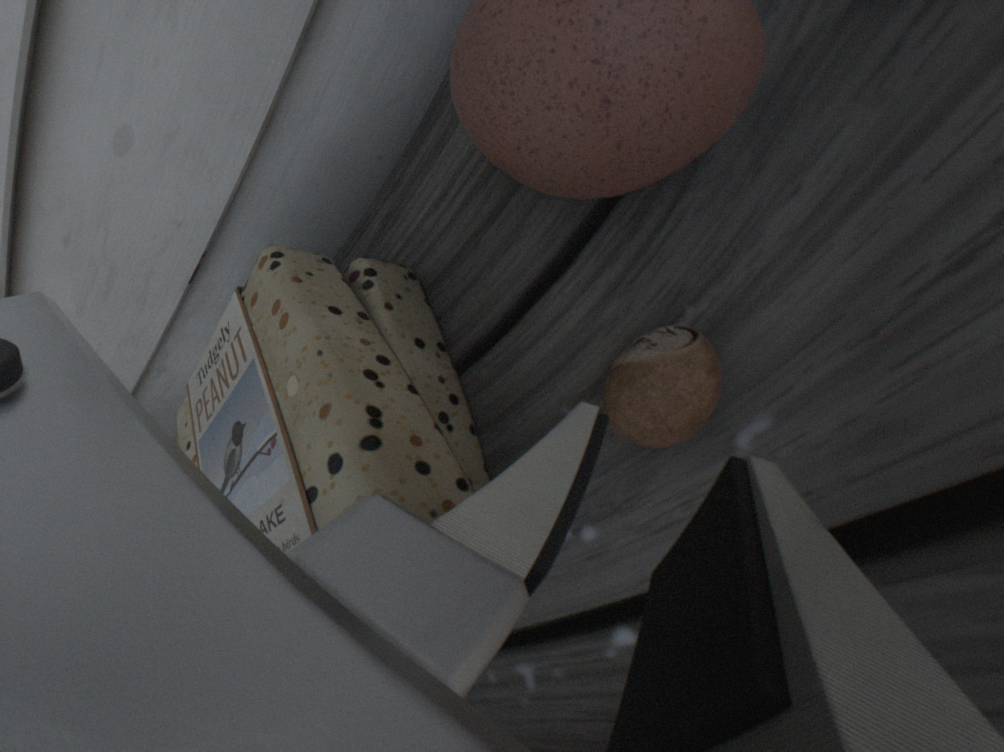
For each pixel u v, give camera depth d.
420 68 0.155
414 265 0.141
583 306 0.068
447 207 0.130
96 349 0.278
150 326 0.256
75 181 0.200
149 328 0.257
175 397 0.321
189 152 0.184
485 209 0.111
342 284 0.130
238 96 0.167
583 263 0.071
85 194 0.204
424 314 0.120
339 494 0.071
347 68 0.161
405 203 0.153
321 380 0.092
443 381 0.100
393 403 0.083
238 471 0.115
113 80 0.169
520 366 0.084
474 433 0.088
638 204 0.056
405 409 0.081
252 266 0.229
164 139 0.182
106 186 0.199
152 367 0.302
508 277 0.097
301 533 0.076
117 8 0.152
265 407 0.113
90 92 0.173
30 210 0.217
